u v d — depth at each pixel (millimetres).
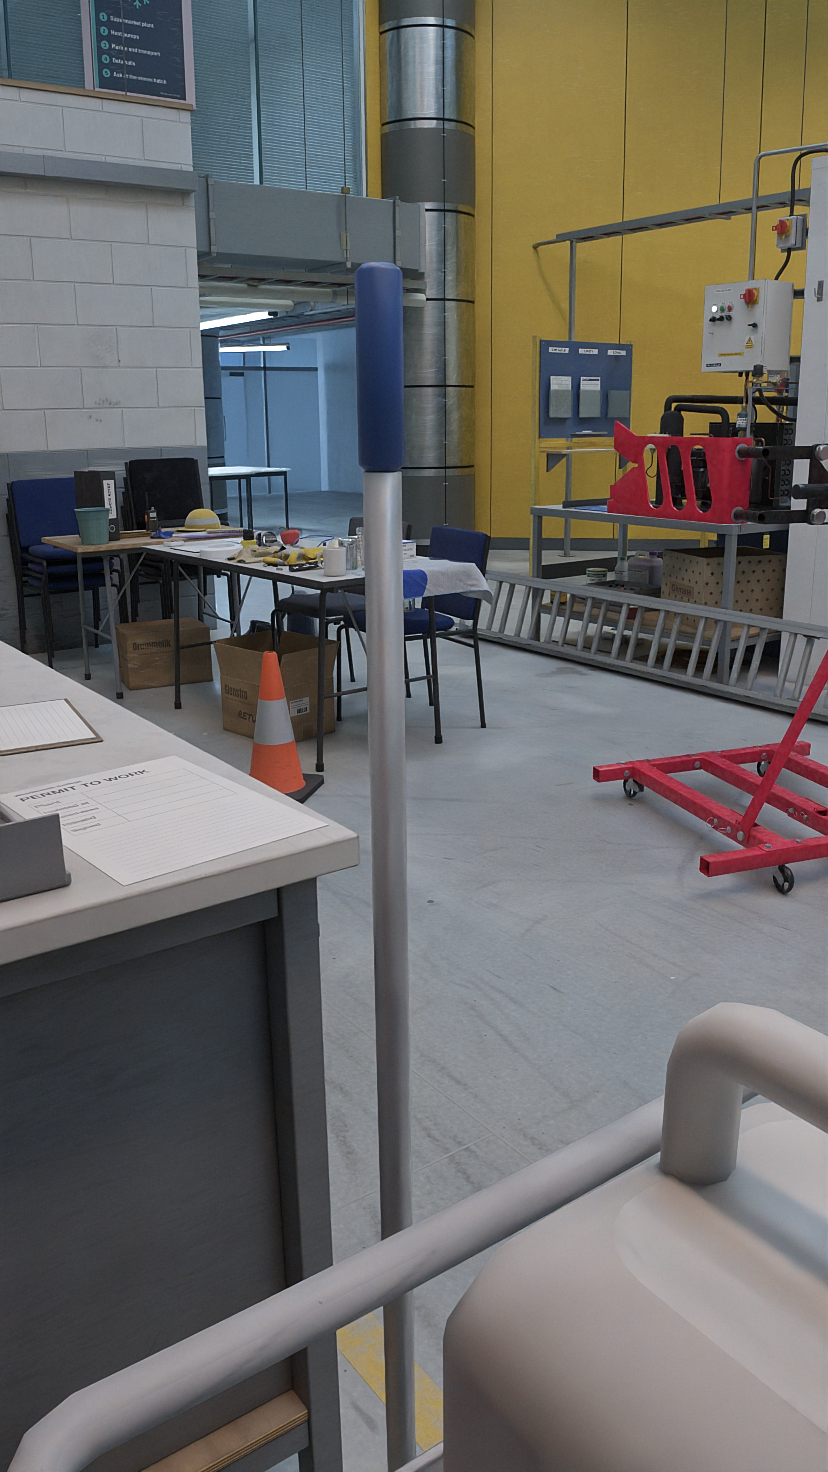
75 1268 1007
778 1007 2409
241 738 4507
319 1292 446
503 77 9594
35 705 1456
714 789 3828
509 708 4922
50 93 5587
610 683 5359
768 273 9692
